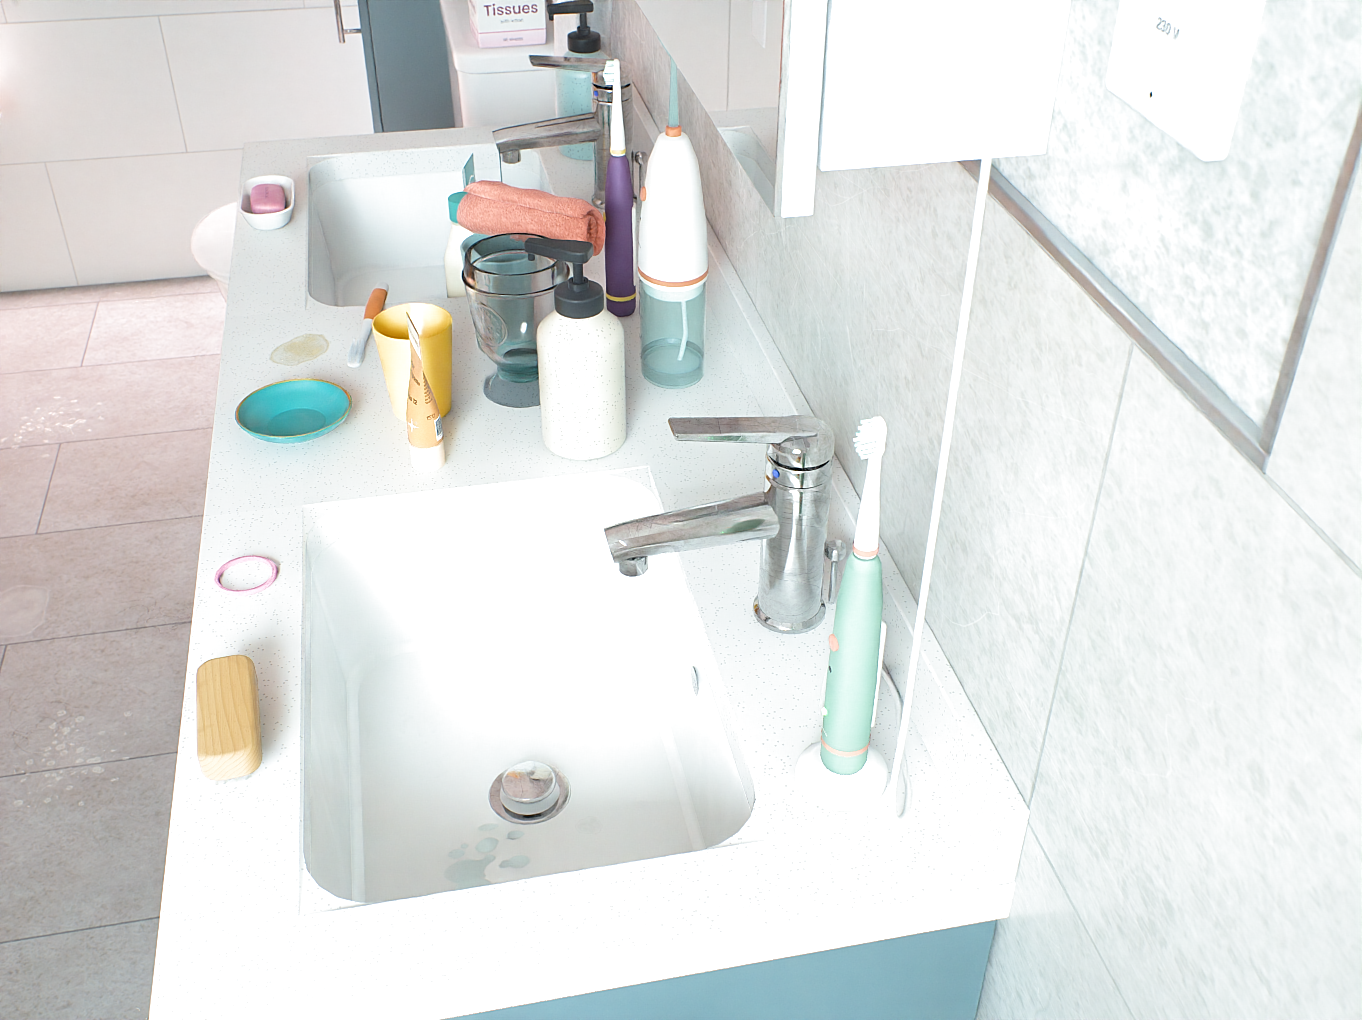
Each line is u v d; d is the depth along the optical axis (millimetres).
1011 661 766
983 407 763
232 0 2951
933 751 868
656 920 774
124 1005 1696
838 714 808
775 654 954
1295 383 489
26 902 1818
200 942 759
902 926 798
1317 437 480
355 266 1739
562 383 1101
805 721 902
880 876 801
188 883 791
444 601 1161
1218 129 519
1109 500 633
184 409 2803
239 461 1138
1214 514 549
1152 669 612
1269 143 500
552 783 1031
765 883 796
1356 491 463
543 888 791
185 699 912
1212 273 545
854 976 824
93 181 3106
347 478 1120
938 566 861
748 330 1217
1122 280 614
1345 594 475
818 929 783
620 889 791
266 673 933
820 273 1034
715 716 959
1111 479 629
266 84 3065
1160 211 577
